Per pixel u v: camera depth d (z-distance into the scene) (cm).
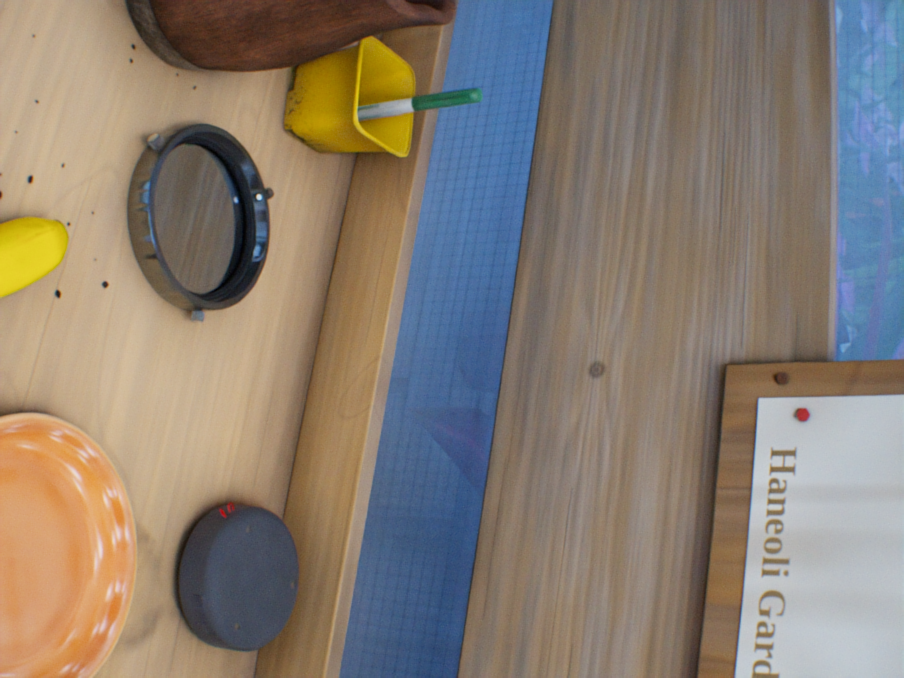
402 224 84.3
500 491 77.6
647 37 86.9
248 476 76.0
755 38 82.2
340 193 87.3
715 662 65.2
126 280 66.4
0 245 53.7
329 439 79.8
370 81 84.6
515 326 82.3
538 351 80.5
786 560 65.5
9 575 55.9
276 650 75.0
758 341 73.0
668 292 77.5
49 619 58.3
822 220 74.1
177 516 69.5
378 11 61.6
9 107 58.5
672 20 86.4
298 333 81.8
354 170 88.7
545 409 78.5
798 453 67.8
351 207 87.3
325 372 82.3
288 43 64.8
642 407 75.1
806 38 80.1
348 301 83.8
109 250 65.2
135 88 67.5
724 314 74.9
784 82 79.5
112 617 60.8
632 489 73.2
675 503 71.4
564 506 75.0
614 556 72.0
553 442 77.2
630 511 72.7
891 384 66.7
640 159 82.8
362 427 78.9
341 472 78.2
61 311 61.7
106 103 65.2
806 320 72.0
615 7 89.5
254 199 76.0
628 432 74.9
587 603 71.5
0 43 57.9
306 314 82.8
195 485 71.2
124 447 65.7
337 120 78.1
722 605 66.4
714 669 65.1
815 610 63.5
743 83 81.1
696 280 76.9
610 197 82.7
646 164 82.4
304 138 81.6
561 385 78.6
